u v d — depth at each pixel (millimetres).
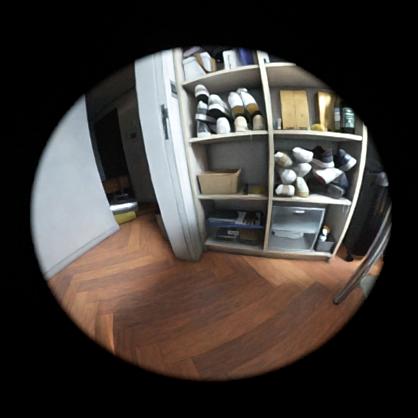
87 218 1248
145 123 625
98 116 2089
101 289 767
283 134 600
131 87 1565
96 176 1308
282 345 401
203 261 1032
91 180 1254
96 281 835
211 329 539
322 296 576
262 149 883
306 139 735
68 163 963
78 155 1048
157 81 492
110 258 1115
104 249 1259
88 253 1190
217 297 723
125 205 1824
